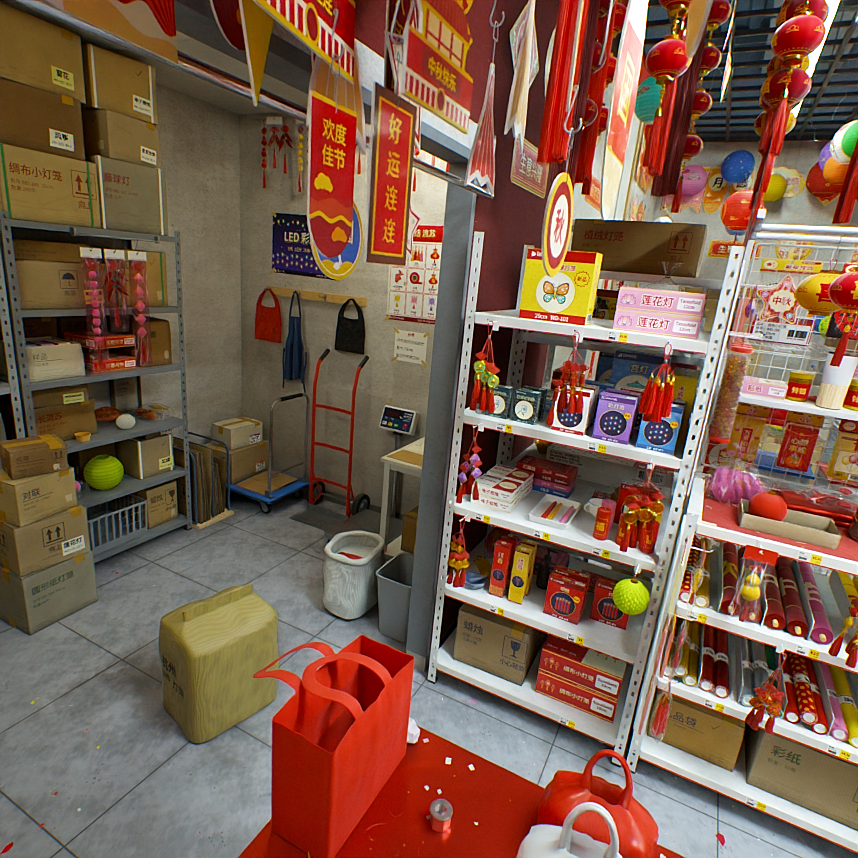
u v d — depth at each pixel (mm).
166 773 1933
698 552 2209
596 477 2707
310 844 987
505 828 1080
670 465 1790
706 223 5882
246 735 2114
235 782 1923
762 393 2005
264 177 3795
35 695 2210
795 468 2143
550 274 858
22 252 2510
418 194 3359
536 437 1982
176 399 3874
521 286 2488
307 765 946
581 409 1812
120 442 3304
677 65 1516
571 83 748
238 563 3277
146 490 3346
